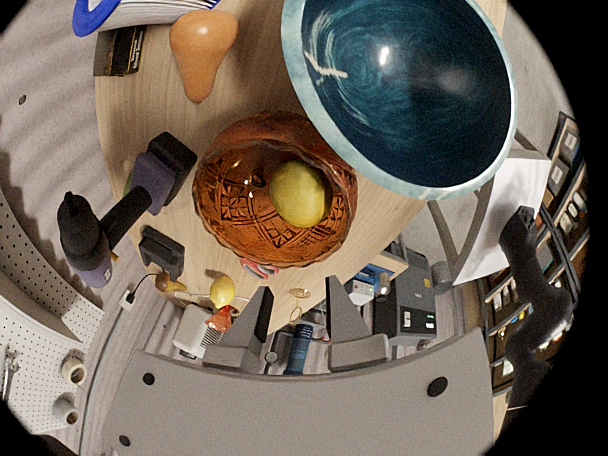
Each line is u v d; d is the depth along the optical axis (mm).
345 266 363
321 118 101
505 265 296
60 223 81
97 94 223
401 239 1175
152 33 148
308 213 174
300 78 88
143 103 232
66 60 102
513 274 166
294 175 174
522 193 151
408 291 1114
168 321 915
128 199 223
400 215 255
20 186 119
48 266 204
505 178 177
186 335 664
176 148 253
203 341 678
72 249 99
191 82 169
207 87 184
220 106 220
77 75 156
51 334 126
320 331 1087
